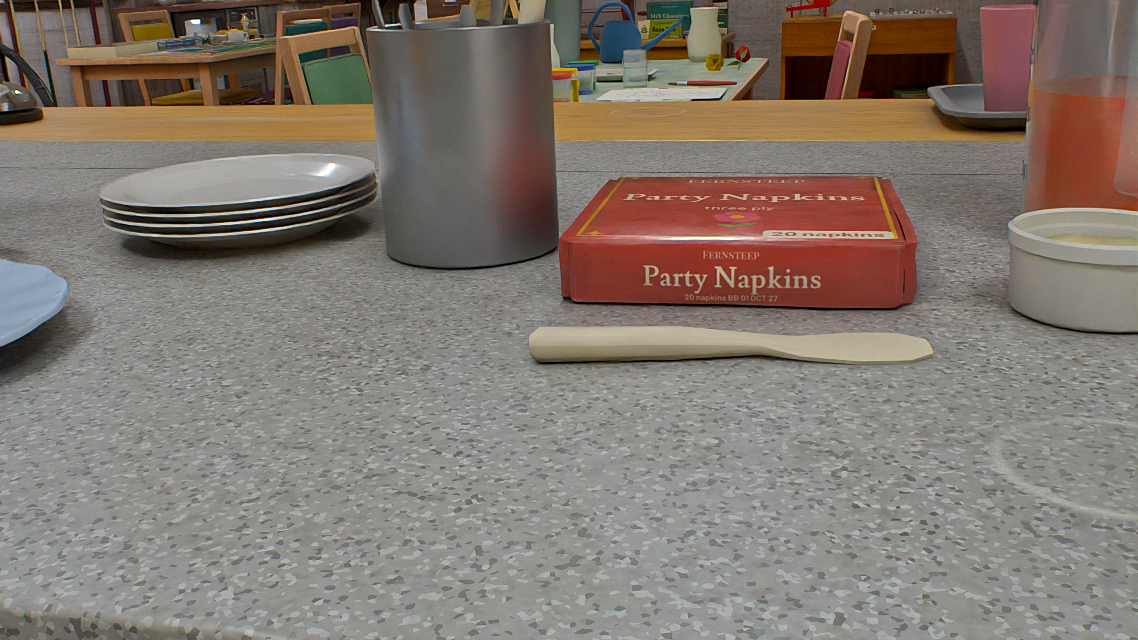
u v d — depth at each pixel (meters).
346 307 0.520
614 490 0.327
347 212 0.649
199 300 0.542
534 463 0.347
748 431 0.364
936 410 0.375
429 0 9.572
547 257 0.595
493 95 0.552
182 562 0.297
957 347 0.433
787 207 0.545
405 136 0.562
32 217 0.758
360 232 0.672
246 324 0.501
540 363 0.435
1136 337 0.436
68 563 0.299
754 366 0.422
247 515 0.321
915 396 0.387
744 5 4.972
